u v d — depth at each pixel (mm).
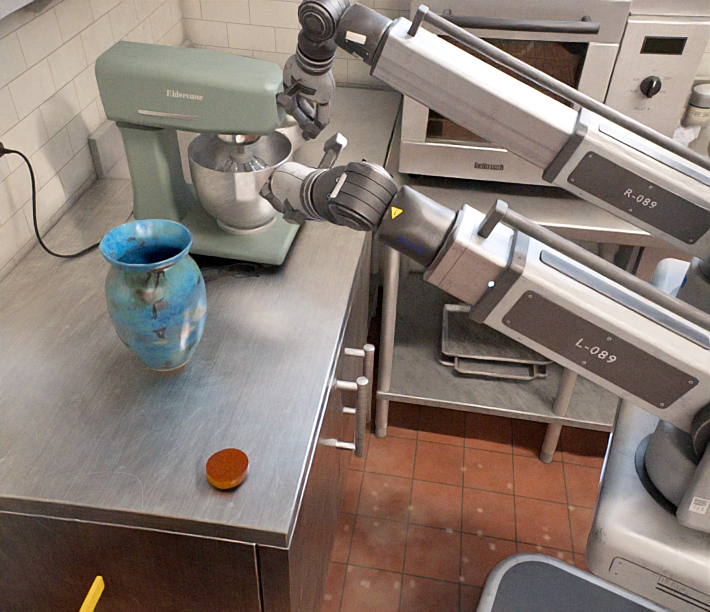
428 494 2138
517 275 714
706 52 2065
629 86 1552
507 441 2304
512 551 2004
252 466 1102
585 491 2167
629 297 751
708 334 767
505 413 2124
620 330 721
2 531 1119
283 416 1182
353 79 2260
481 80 991
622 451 893
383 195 740
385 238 749
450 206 1722
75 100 1666
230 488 1071
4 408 1189
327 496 1457
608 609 1617
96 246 1553
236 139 1410
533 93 1022
